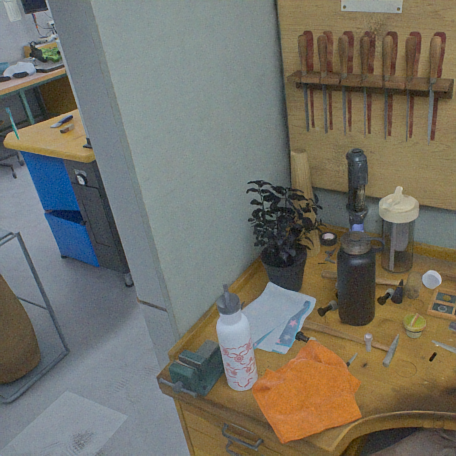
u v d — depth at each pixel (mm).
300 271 1306
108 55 861
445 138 1235
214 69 1125
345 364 1100
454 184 1284
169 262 1110
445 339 1159
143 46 927
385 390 1051
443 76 1164
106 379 2436
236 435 1138
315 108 1369
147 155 989
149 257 1354
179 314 1178
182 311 1186
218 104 1162
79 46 1084
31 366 2464
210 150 1167
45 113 5813
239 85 1223
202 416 1171
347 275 1147
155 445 2098
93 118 1180
